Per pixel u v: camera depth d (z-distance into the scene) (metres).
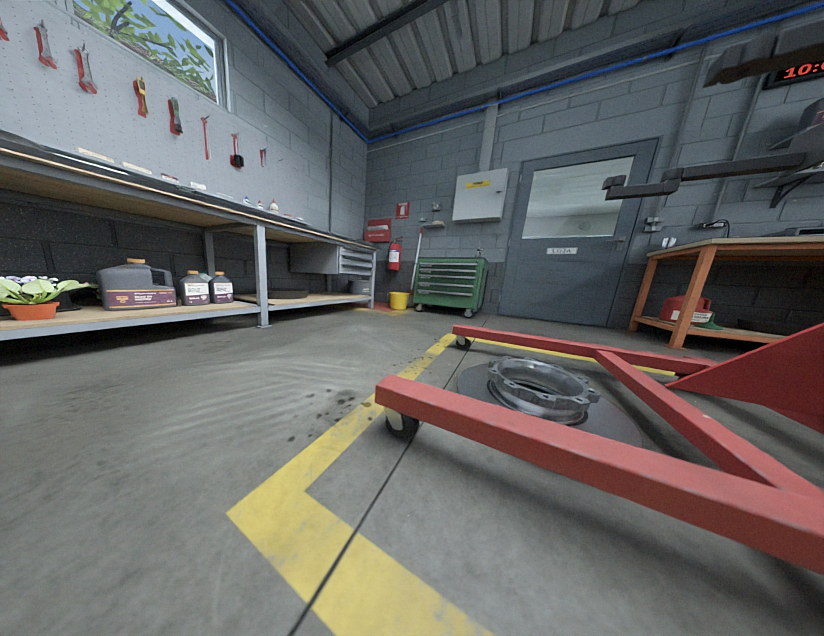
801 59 0.263
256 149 1.593
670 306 1.435
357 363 0.792
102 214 1.062
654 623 0.209
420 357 0.886
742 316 1.485
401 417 0.419
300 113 1.862
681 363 0.680
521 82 1.793
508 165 2.009
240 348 0.877
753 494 0.231
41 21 0.823
